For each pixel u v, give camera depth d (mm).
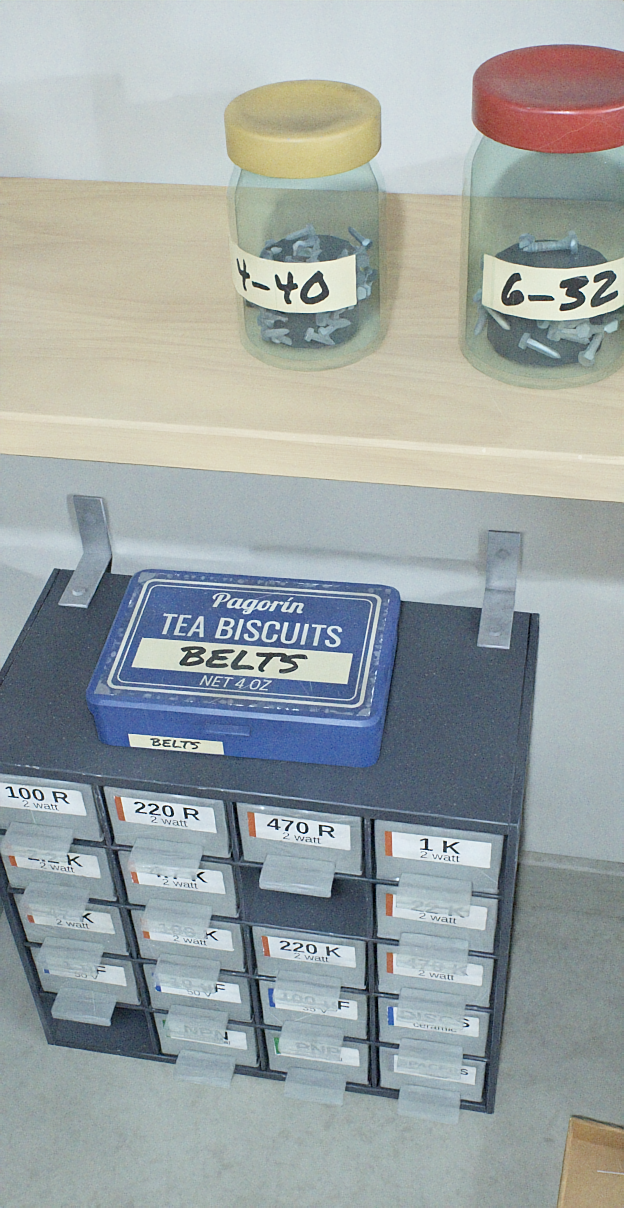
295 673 689
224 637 712
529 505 744
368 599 731
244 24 600
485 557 774
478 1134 831
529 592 785
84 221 625
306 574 808
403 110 612
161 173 655
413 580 795
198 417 495
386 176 634
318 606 728
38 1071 876
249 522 790
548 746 866
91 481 792
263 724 672
